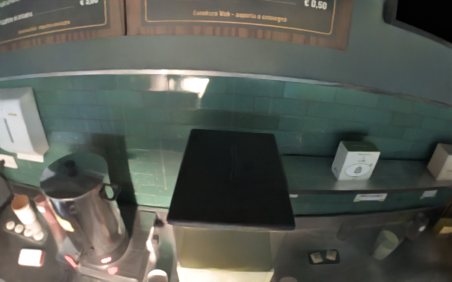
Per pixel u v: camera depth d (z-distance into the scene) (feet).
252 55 2.591
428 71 2.463
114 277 2.758
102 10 2.239
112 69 2.714
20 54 2.567
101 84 2.804
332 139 3.079
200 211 1.644
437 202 3.763
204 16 2.287
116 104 2.943
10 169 3.727
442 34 1.939
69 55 2.611
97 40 2.525
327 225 3.858
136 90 2.845
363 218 3.778
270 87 2.761
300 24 2.274
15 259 2.761
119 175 3.558
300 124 2.988
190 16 2.289
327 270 3.210
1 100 2.563
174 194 1.771
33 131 2.916
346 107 2.830
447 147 2.675
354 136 3.039
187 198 1.743
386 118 2.867
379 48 2.413
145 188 3.663
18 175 3.788
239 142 2.411
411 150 3.115
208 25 2.334
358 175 2.735
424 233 3.572
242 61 2.632
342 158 2.675
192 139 2.417
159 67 2.697
